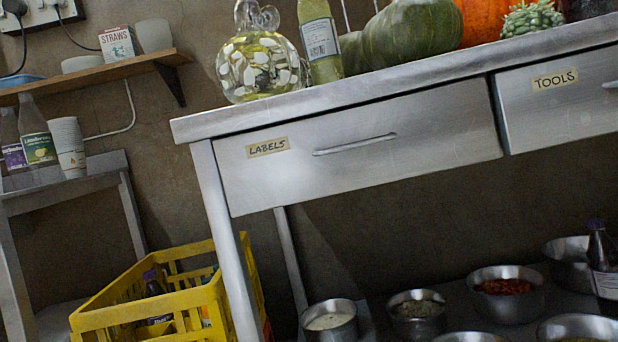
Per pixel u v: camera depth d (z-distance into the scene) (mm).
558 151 1260
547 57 574
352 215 1295
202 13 1265
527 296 954
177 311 770
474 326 1005
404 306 1082
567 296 1041
